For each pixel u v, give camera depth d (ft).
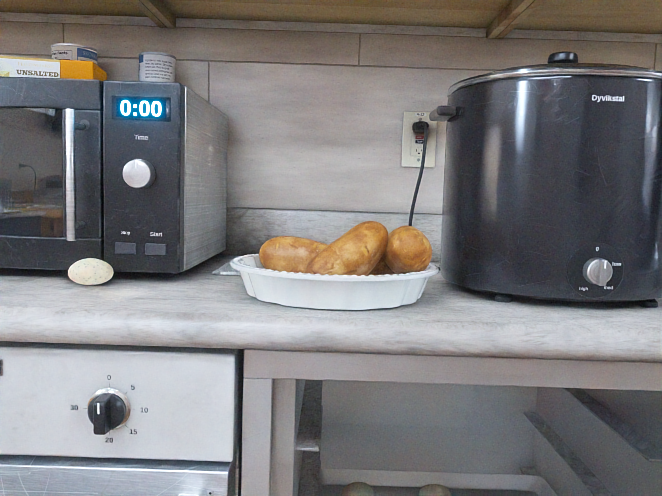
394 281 2.362
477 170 2.714
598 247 2.514
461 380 2.357
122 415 2.241
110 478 2.287
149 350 2.280
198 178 3.241
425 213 4.221
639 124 2.482
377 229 2.502
